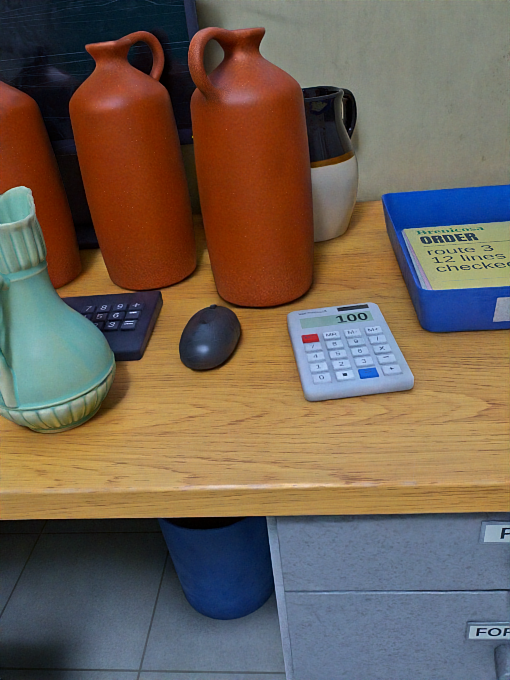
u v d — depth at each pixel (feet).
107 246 2.408
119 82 2.125
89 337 1.644
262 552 3.572
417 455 1.468
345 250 2.682
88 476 1.519
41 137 2.360
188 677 3.469
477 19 2.796
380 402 1.671
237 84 1.863
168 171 2.284
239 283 2.185
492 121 3.030
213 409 1.720
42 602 4.021
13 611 3.980
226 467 1.498
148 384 1.870
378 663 1.895
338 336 1.894
